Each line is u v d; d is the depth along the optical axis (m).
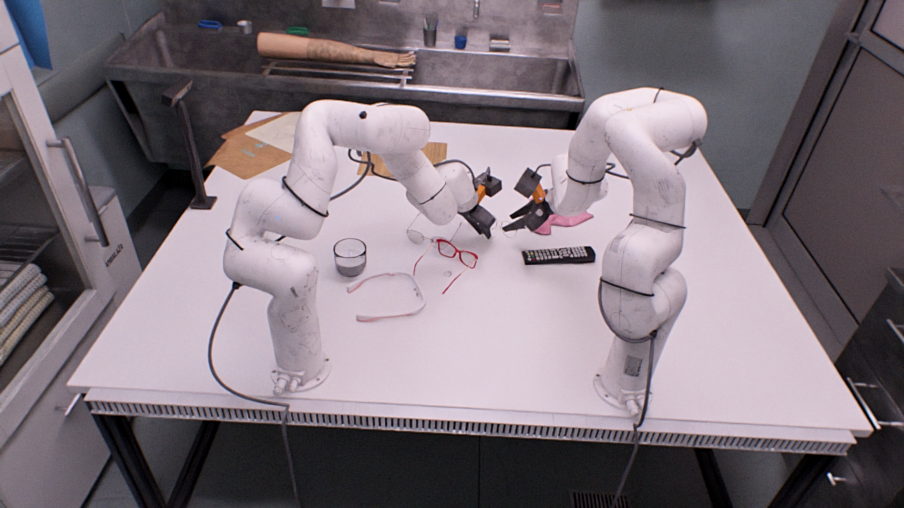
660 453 2.139
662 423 1.208
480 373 1.281
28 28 2.022
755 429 1.208
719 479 1.818
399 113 1.111
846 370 1.736
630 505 1.971
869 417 1.567
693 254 1.662
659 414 1.221
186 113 1.556
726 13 2.664
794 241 3.031
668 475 2.071
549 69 2.718
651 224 1.004
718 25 2.697
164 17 2.769
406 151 1.162
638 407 1.220
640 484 2.038
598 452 2.129
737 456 2.147
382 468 2.033
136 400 1.183
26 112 1.443
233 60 2.752
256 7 2.724
